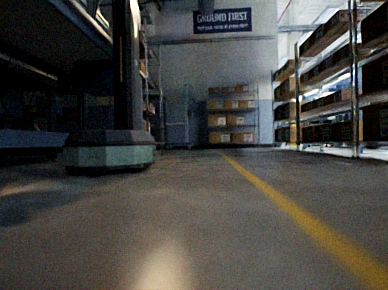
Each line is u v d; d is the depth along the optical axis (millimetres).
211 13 5318
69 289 266
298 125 3176
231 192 765
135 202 664
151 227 463
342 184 843
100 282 279
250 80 5589
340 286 259
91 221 505
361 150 2541
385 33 1602
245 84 5598
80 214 558
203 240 395
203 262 322
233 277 284
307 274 285
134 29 1445
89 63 1845
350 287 257
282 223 465
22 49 1578
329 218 485
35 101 5088
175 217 522
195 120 5694
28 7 1100
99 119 5859
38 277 292
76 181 1069
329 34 2446
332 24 2292
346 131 2113
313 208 560
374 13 1716
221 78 5635
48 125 2392
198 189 828
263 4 5539
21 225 487
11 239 414
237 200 659
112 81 1832
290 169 1319
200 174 1213
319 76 2693
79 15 1185
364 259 314
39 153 2408
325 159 1906
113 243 390
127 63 1354
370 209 537
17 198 742
